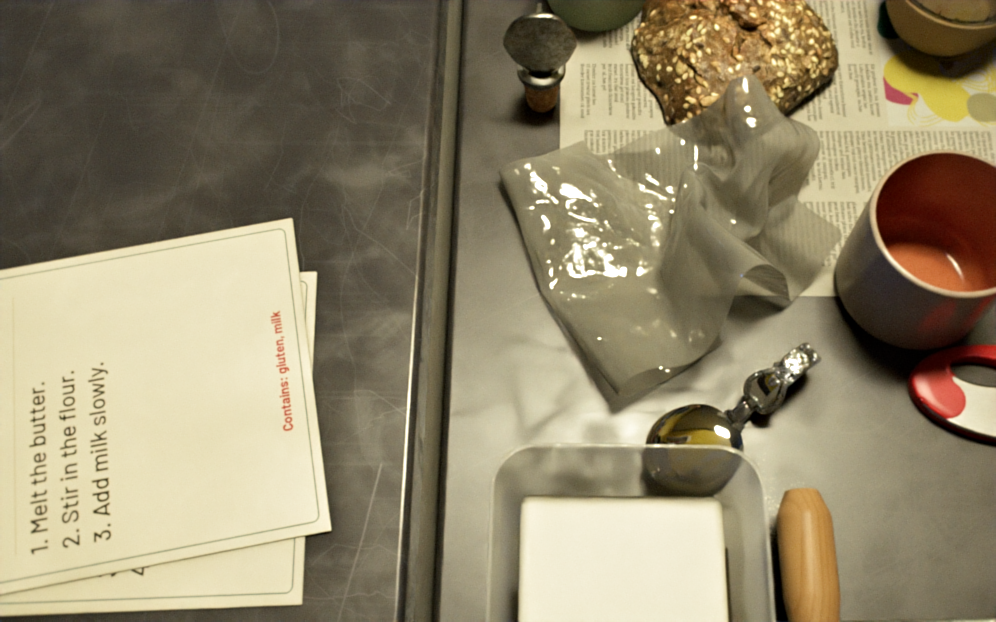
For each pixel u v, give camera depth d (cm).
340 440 47.1
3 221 51.7
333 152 52.7
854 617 53.3
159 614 44.4
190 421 47.3
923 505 55.3
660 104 65.0
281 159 52.6
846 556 54.4
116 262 50.4
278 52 55.1
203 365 48.3
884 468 56.1
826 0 67.6
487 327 59.7
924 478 55.9
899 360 58.4
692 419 57.0
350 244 50.7
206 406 47.6
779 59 61.9
